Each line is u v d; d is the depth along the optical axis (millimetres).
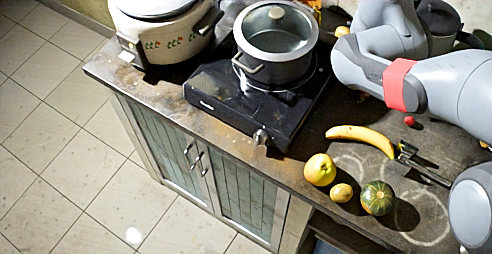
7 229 1673
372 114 972
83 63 2135
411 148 871
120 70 1069
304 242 1544
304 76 955
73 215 1702
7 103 2022
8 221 1692
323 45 1002
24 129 1935
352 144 932
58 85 2066
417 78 532
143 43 962
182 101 1010
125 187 1762
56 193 1756
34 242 1642
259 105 917
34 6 2396
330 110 982
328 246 1257
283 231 1263
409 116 940
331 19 1136
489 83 437
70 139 1896
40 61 2158
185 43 981
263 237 1485
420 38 673
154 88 1034
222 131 962
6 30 2303
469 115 463
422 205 850
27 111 1990
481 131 451
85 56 2159
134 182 1773
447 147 918
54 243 1639
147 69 1067
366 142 923
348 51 675
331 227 1137
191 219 1680
